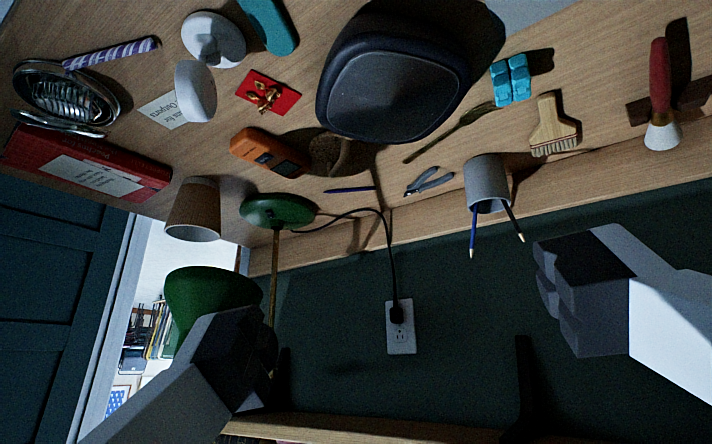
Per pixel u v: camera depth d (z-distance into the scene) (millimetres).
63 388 1589
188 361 80
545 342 645
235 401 85
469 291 748
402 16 405
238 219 955
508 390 657
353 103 458
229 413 86
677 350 61
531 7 410
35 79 494
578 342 70
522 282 694
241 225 993
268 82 506
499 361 678
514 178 730
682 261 576
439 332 760
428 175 722
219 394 84
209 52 428
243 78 505
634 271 63
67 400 1591
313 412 888
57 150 614
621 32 446
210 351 80
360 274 926
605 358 593
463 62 409
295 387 943
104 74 505
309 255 1011
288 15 419
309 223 922
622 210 638
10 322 1511
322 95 454
